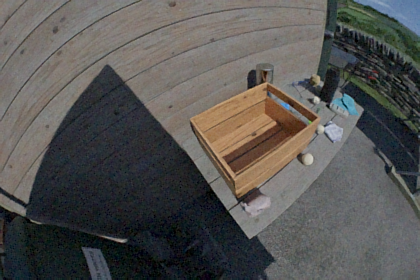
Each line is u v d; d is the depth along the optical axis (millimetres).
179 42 436
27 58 149
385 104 1507
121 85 428
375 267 488
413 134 939
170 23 371
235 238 1104
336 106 674
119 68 386
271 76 600
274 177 562
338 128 601
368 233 737
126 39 335
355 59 1581
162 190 972
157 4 302
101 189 653
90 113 415
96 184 614
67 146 416
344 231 861
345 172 1172
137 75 439
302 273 781
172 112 626
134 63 404
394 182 847
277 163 496
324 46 992
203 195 1392
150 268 651
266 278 841
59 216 550
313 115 463
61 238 295
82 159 491
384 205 796
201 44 482
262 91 636
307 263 821
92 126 447
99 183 622
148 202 976
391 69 1171
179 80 544
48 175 403
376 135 1268
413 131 936
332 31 811
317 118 445
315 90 822
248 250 1021
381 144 1174
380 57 1298
